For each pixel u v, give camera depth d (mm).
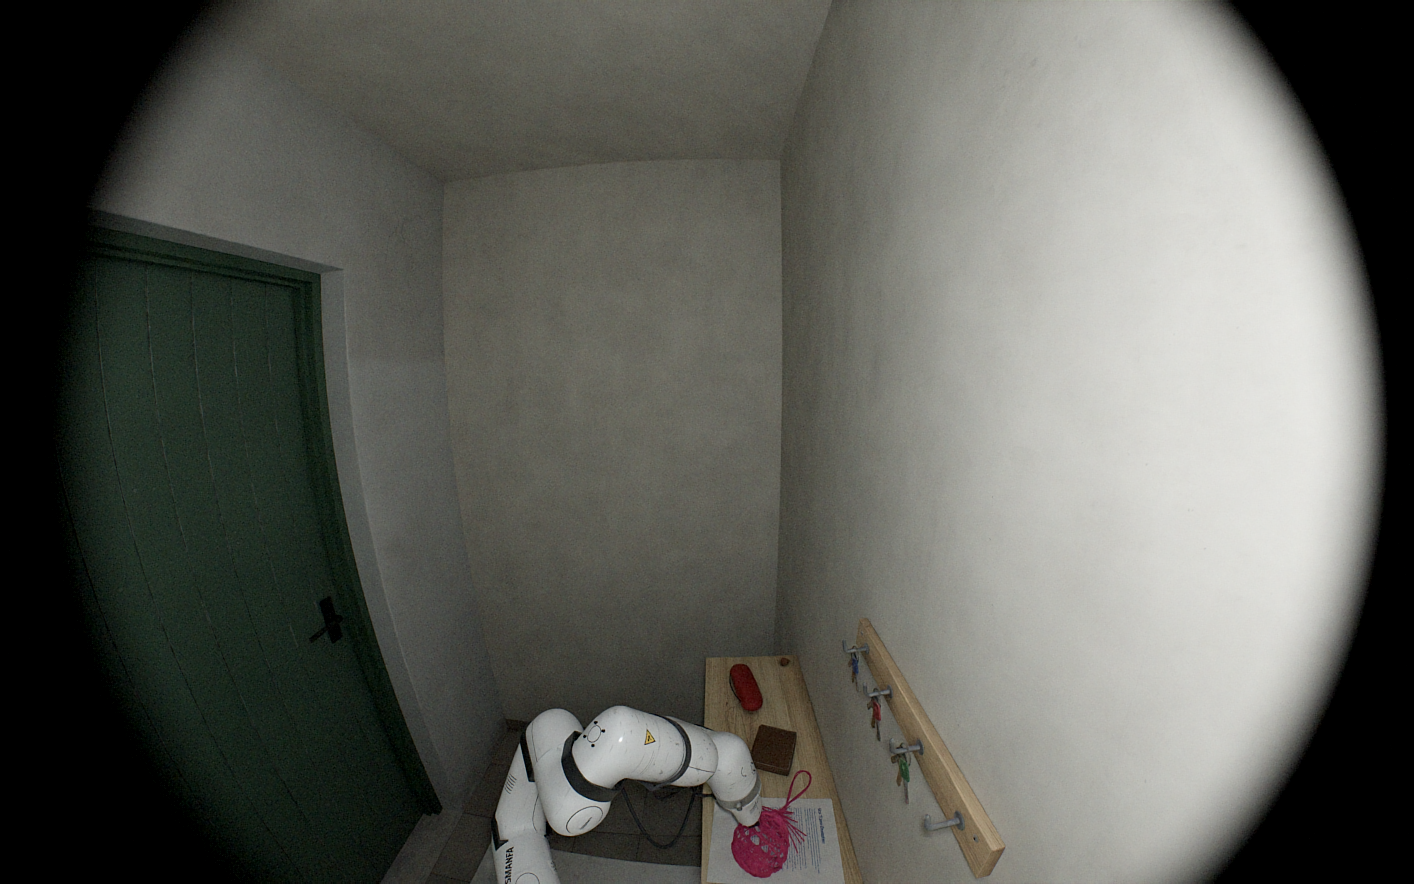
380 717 1033
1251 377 113
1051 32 186
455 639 1318
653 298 1320
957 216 338
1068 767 191
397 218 1034
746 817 480
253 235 595
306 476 884
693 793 490
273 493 779
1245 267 111
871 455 587
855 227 614
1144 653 158
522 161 1175
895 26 389
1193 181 127
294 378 846
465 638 1383
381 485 1024
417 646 1109
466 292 1305
